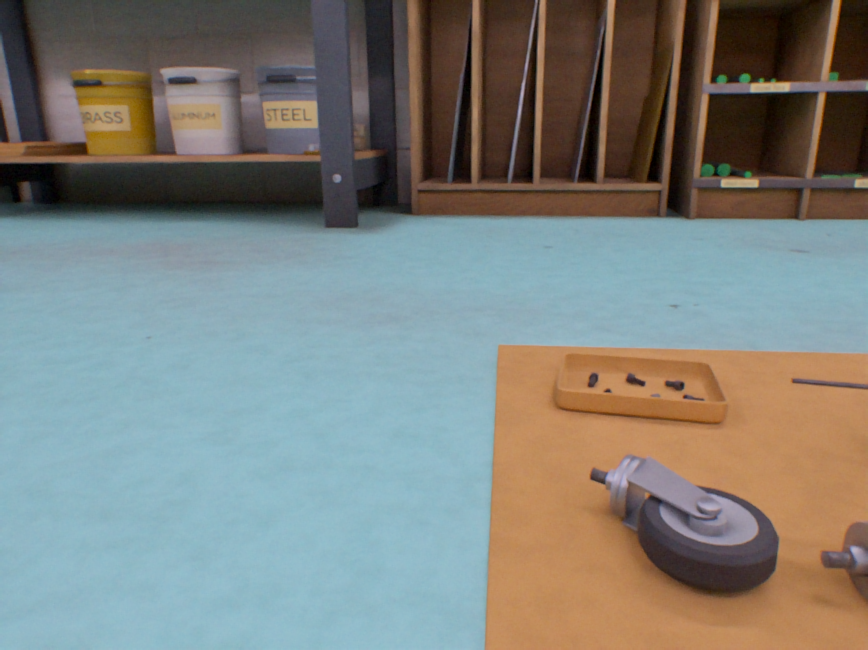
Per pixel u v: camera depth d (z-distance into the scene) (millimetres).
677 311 920
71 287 1107
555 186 1950
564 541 398
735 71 2086
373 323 877
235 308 961
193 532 418
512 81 2193
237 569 382
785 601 345
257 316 917
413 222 1879
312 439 544
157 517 435
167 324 882
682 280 1111
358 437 547
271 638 329
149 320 902
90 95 1944
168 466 502
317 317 909
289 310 946
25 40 2349
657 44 2044
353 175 1741
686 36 1974
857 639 319
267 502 451
